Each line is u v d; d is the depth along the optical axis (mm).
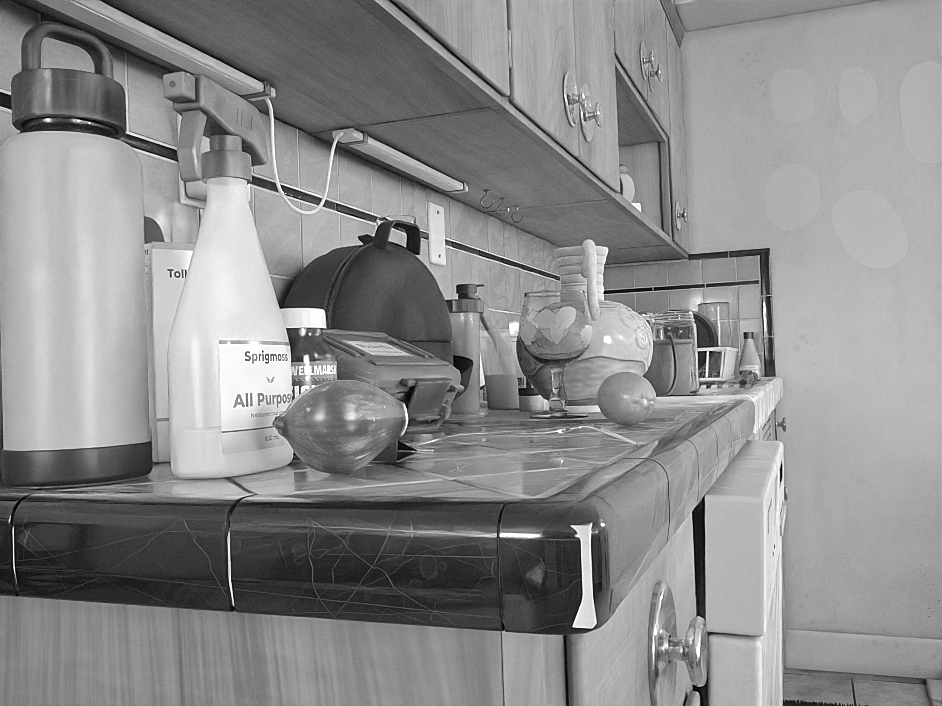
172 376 573
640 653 534
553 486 474
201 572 422
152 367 698
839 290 2791
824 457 2803
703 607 871
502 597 369
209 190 610
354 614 396
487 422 1042
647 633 559
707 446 745
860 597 2763
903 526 2722
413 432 829
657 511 496
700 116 2945
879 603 2744
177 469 570
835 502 2790
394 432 568
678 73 2834
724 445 887
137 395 584
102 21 815
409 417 897
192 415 566
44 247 551
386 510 394
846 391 2782
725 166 2915
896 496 2730
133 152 594
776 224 2858
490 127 1277
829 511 2796
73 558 450
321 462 549
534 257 2297
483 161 1482
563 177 1630
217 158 603
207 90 581
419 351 1001
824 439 2803
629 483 452
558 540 362
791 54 2846
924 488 2703
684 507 603
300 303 1117
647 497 469
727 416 986
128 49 928
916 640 2697
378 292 1125
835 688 2633
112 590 442
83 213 558
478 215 1914
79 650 473
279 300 1178
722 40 2922
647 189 2615
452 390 983
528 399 1348
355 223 1387
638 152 2625
